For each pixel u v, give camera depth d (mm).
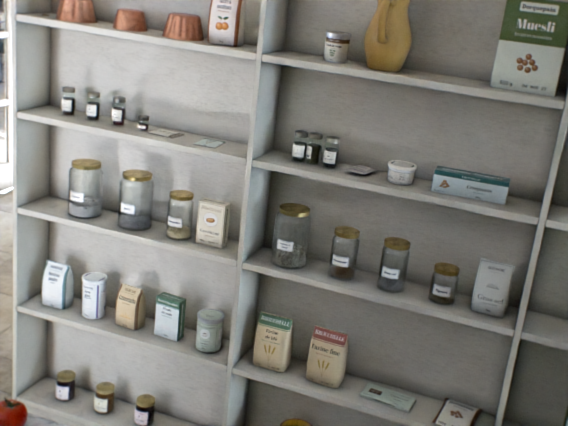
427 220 2447
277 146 2559
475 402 2551
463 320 2299
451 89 2137
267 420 2855
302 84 2474
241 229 2476
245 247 2507
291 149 2545
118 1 2623
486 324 2277
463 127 2334
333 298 2633
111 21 2652
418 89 2351
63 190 2905
